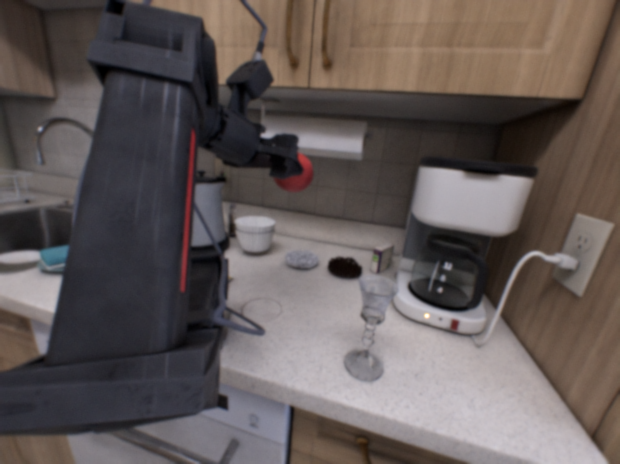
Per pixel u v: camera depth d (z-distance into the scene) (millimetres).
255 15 305
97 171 138
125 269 127
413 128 791
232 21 544
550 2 416
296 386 358
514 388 388
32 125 1188
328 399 346
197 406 116
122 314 121
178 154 156
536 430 327
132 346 118
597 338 340
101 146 143
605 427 311
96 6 948
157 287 129
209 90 243
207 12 552
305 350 425
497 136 741
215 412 452
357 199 894
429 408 344
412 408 341
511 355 458
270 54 541
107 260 126
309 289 617
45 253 572
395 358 426
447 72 471
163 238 137
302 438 436
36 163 789
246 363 388
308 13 503
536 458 294
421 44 476
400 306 544
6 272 554
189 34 181
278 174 335
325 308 546
